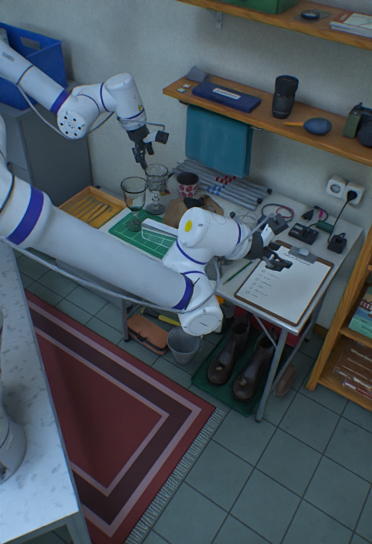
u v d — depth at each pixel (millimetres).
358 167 1714
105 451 1877
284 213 1867
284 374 2067
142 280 993
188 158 2090
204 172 2013
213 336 2296
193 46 1809
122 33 1961
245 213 1858
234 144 1729
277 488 1807
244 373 2084
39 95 1531
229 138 1726
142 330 2221
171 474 1825
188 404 2033
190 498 1770
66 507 1182
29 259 2616
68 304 2402
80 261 905
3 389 1403
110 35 2002
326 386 2029
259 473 1844
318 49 1556
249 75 1748
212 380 2083
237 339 2105
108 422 1962
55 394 2042
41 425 1330
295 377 2153
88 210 2351
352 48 1496
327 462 1885
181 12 1756
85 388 2068
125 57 2024
